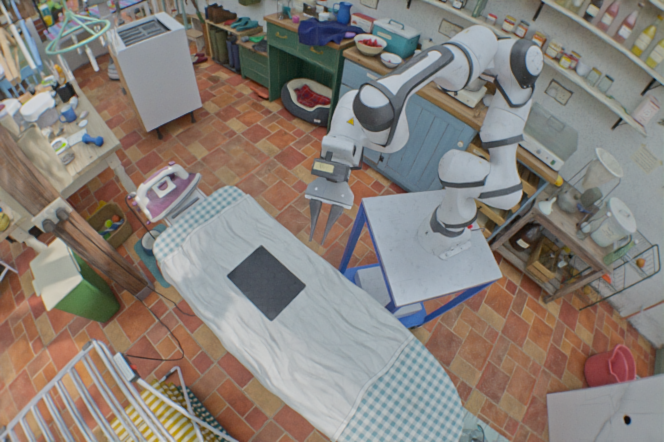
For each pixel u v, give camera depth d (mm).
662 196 1213
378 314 824
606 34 959
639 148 1207
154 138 2357
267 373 700
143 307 1579
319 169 532
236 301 803
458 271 952
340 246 1980
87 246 1053
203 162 2254
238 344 735
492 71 608
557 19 1164
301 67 2769
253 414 1357
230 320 768
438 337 1698
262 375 701
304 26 1861
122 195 1994
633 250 1551
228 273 842
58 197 851
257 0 2431
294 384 698
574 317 1841
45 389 581
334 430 639
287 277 859
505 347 1686
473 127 1502
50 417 1092
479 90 1556
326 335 782
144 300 1603
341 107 611
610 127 1294
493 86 1695
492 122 660
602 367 1438
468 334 1722
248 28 2636
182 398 1150
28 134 697
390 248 973
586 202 1623
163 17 1889
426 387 725
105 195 1974
